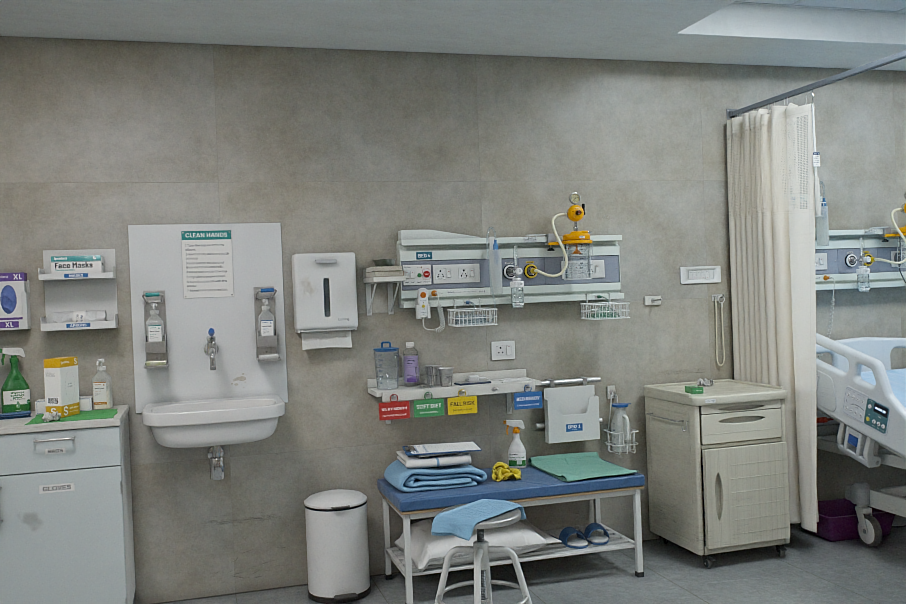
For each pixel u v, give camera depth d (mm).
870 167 4820
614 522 4391
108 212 3742
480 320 4199
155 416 3412
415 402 3870
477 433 4194
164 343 3707
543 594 3724
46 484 3248
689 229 4511
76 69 3709
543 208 4290
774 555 4127
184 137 3828
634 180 4425
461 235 4112
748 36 4078
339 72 4016
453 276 4093
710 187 4545
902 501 4015
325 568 3712
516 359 4249
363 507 3789
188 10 3404
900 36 4315
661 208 4467
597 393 4367
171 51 3814
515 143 4250
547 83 4297
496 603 3638
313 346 3910
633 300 4422
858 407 3946
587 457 4237
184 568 3824
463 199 4177
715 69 4555
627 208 4414
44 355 3672
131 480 3765
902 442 3710
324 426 3993
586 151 4353
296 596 3819
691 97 4516
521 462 4123
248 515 3900
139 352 3770
